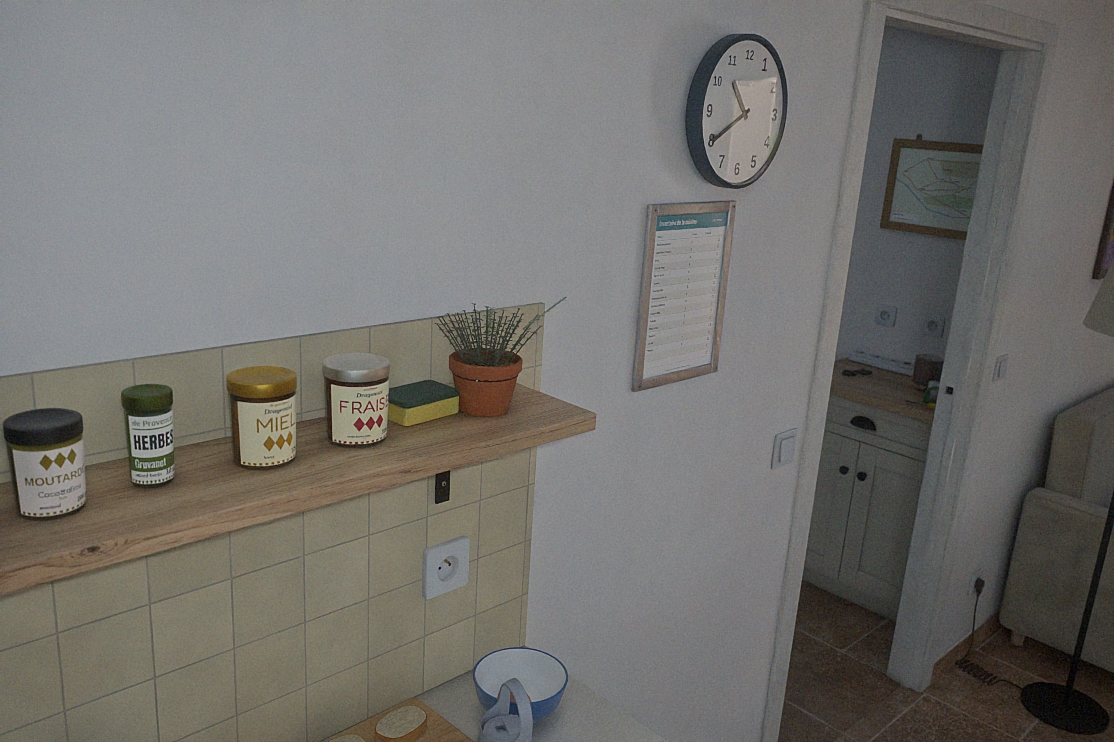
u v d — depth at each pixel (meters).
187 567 1.112
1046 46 2.514
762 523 2.080
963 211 3.462
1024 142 2.591
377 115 1.154
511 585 1.527
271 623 1.216
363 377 1.070
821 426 2.138
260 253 1.091
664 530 1.816
